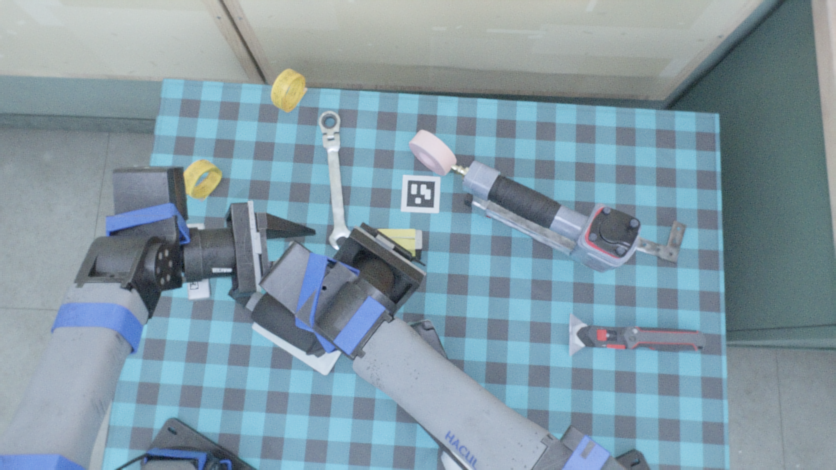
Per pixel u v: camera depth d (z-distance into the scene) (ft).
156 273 1.796
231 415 2.707
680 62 3.415
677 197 2.902
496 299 2.808
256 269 2.135
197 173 2.704
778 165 2.998
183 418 2.704
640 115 2.982
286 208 2.890
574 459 1.340
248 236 2.144
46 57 3.673
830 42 2.600
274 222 2.220
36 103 4.887
